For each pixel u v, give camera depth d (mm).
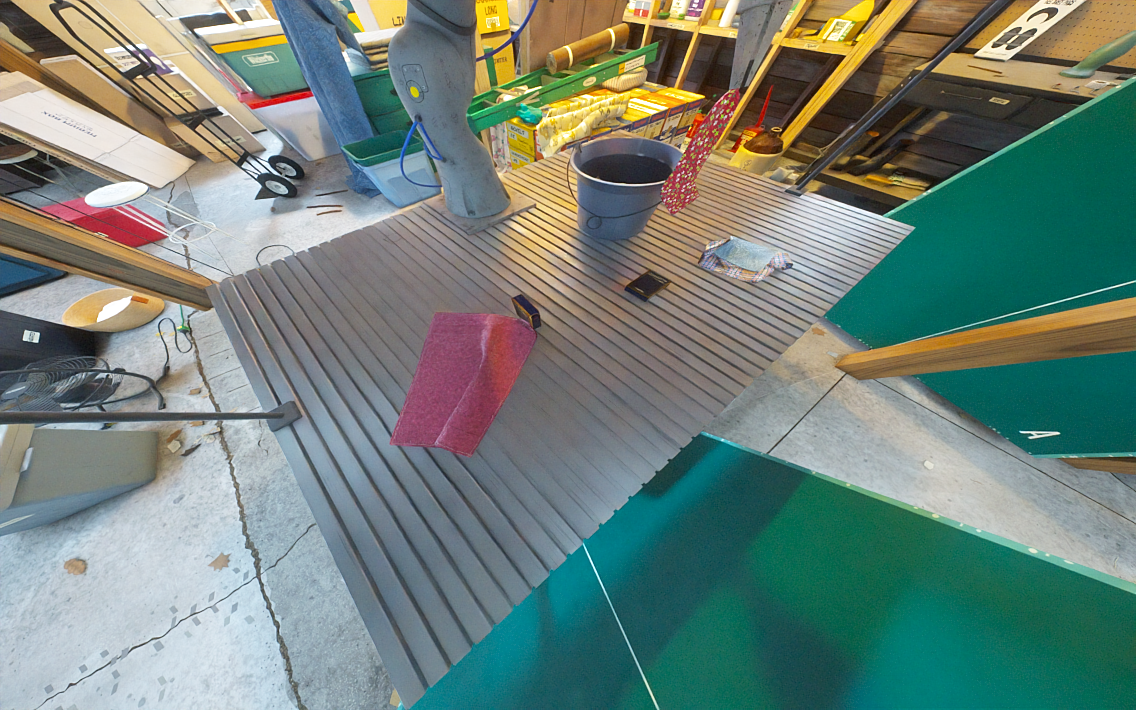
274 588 979
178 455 1234
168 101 2331
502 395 545
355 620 931
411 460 498
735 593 564
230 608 953
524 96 1742
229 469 1197
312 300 703
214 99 2791
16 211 1048
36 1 2032
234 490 1152
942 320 1169
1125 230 853
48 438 995
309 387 570
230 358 1509
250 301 704
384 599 397
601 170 760
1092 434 978
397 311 688
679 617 578
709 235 798
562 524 431
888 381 1336
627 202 641
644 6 2197
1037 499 1062
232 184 2518
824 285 684
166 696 847
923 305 1199
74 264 1219
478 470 476
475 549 426
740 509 723
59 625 940
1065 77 1275
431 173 2134
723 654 492
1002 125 1713
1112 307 724
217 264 1926
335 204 2296
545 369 578
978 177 1021
